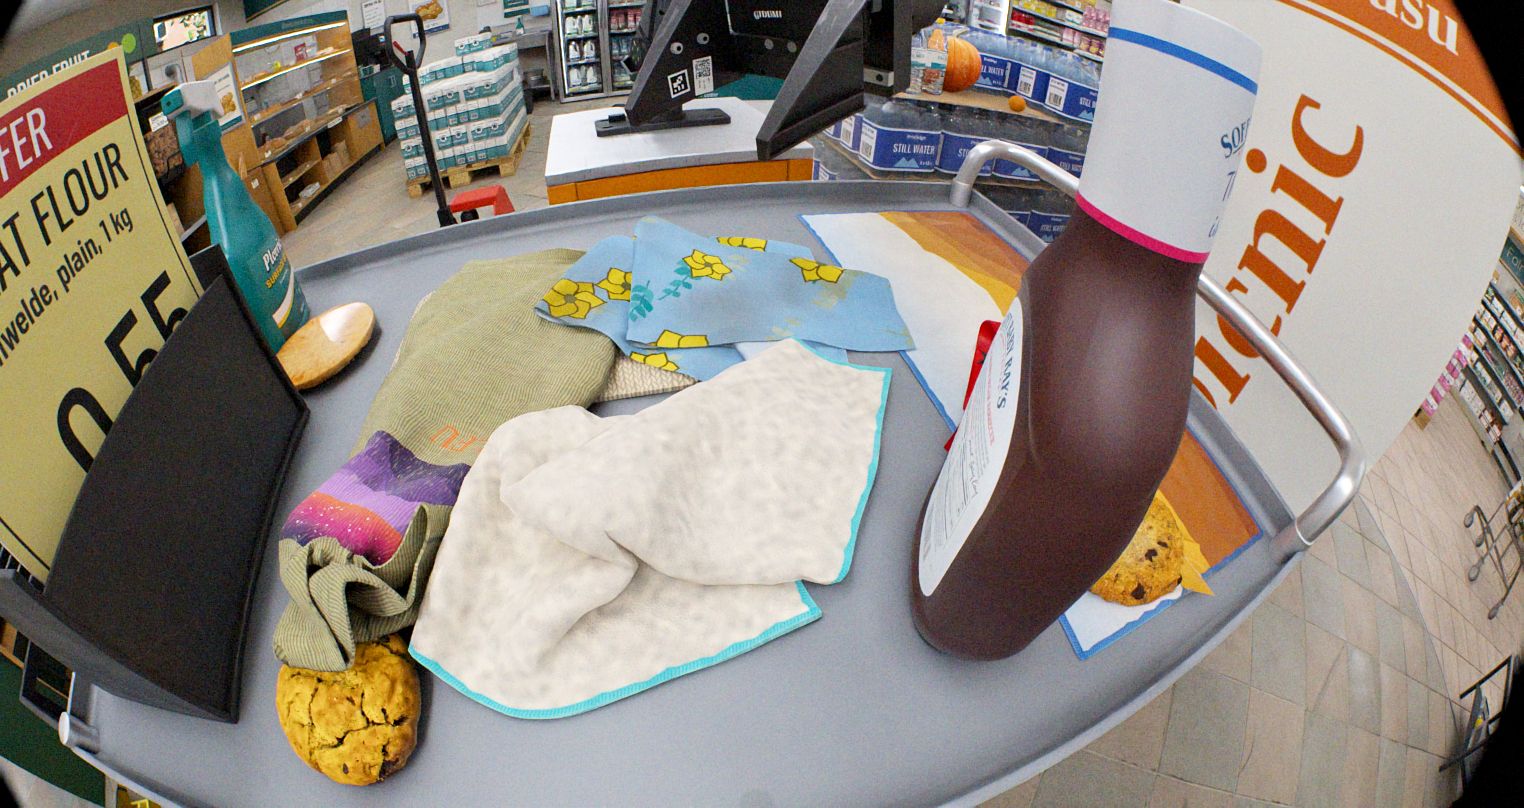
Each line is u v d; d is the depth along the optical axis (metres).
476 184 2.988
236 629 0.166
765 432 0.260
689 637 0.200
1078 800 0.688
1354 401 0.201
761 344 0.326
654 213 0.494
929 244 0.458
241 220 0.264
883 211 0.510
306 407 0.287
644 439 0.227
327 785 0.130
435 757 0.153
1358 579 0.854
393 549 0.191
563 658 0.188
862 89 0.202
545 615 0.184
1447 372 1.091
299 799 0.120
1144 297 0.095
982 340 0.347
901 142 1.587
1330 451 0.230
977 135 1.762
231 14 2.596
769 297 0.368
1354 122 0.133
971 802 0.132
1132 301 0.097
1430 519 0.885
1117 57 0.073
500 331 0.303
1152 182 0.080
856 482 0.248
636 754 0.166
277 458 0.247
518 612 0.190
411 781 0.143
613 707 0.180
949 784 0.153
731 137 0.594
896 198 0.540
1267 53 0.190
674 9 0.202
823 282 0.382
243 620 0.172
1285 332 0.272
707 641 0.199
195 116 0.189
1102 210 0.095
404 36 4.155
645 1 4.237
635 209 0.491
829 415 0.279
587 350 0.302
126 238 0.115
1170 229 0.083
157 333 0.148
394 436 0.235
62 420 0.076
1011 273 0.431
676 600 0.212
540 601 0.188
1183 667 0.153
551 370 0.287
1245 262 0.303
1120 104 0.078
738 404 0.270
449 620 0.182
